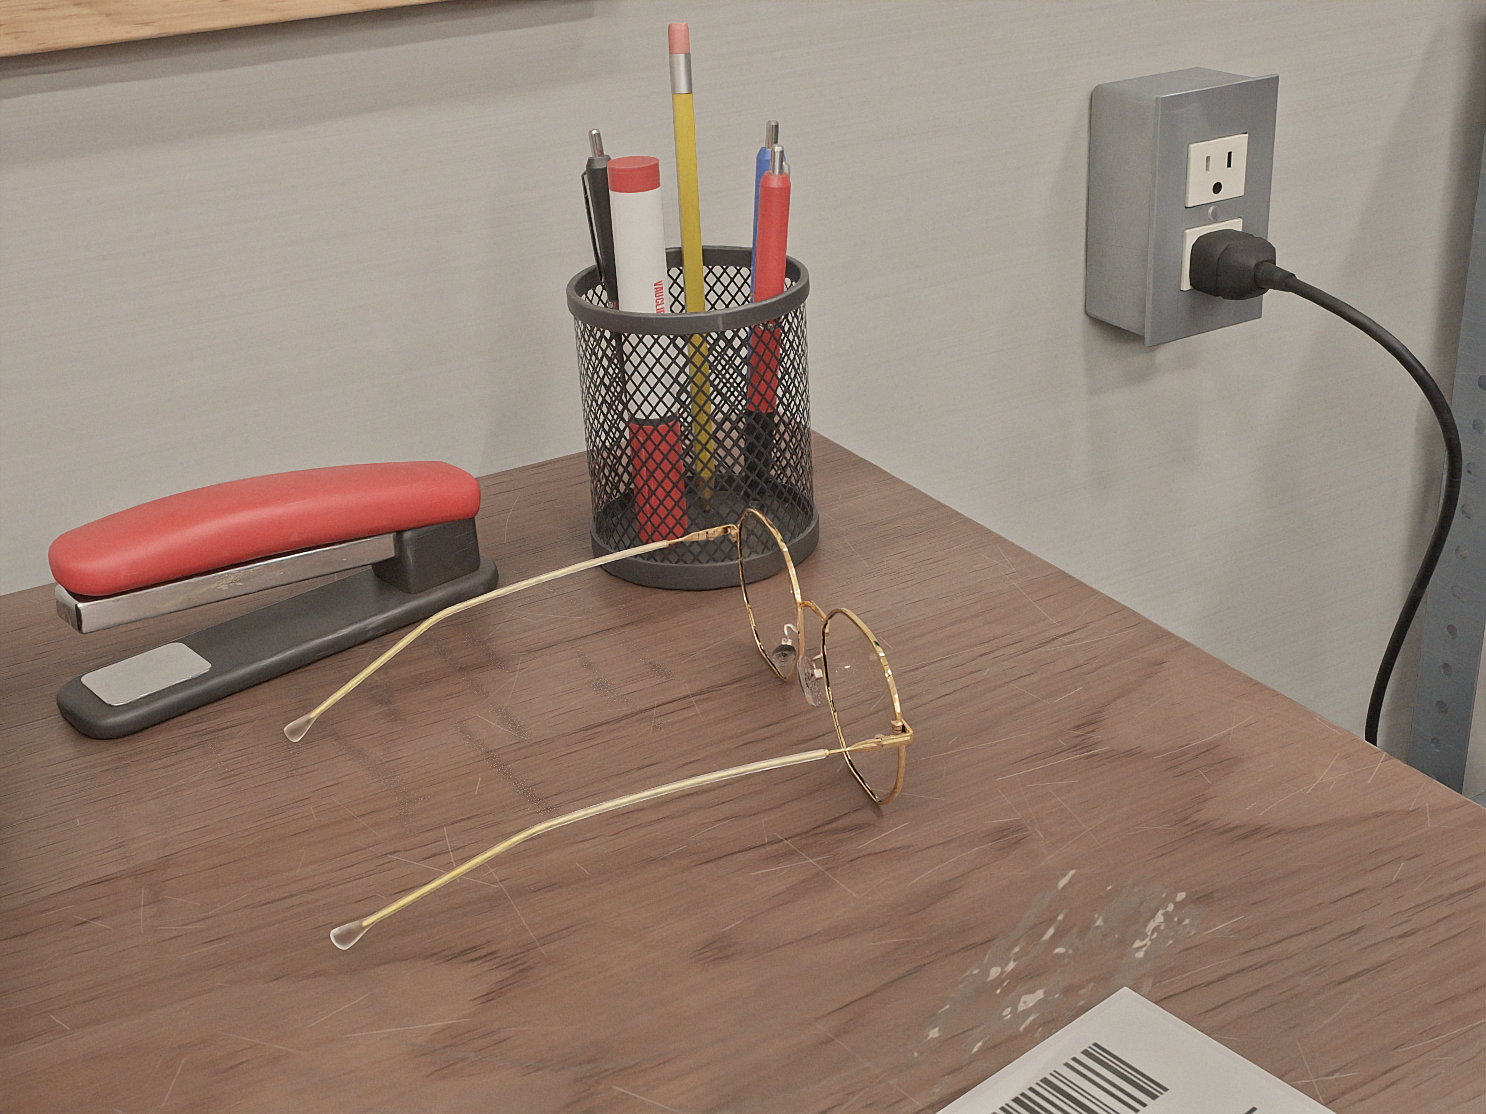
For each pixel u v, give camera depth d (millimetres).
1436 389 761
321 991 422
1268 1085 374
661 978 420
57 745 534
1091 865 451
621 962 426
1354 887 437
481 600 541
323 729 534
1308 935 421
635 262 583
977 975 414
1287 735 502
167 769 518
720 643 570
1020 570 606
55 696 562
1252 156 814
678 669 556
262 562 559
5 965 438
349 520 566
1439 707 1084
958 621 575
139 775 516
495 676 558
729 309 565
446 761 514
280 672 564
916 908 439
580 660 565
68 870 474
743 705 534
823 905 442
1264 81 801
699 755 509
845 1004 408
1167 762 492
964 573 606
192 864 473
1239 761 491
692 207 621
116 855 479
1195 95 785
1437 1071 378
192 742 531
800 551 617
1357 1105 370
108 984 429
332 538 565
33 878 471
